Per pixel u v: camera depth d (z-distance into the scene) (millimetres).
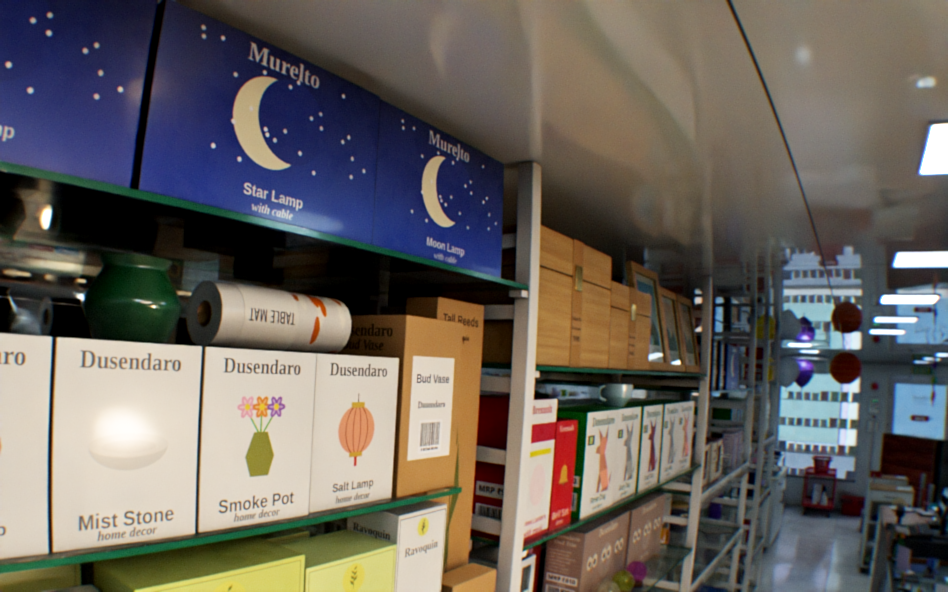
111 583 454
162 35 432
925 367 7281
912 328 2631
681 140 707
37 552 373
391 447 646
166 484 449
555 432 936
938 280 1350
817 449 8290
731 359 2042
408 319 657
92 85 397
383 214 631
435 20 495
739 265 1478
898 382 7536
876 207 844
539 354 881
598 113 659
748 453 2334
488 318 885
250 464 508
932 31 368
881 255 1166
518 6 461
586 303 1005
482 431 904
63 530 389
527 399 835
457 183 729
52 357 391
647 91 587
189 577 467
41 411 378
